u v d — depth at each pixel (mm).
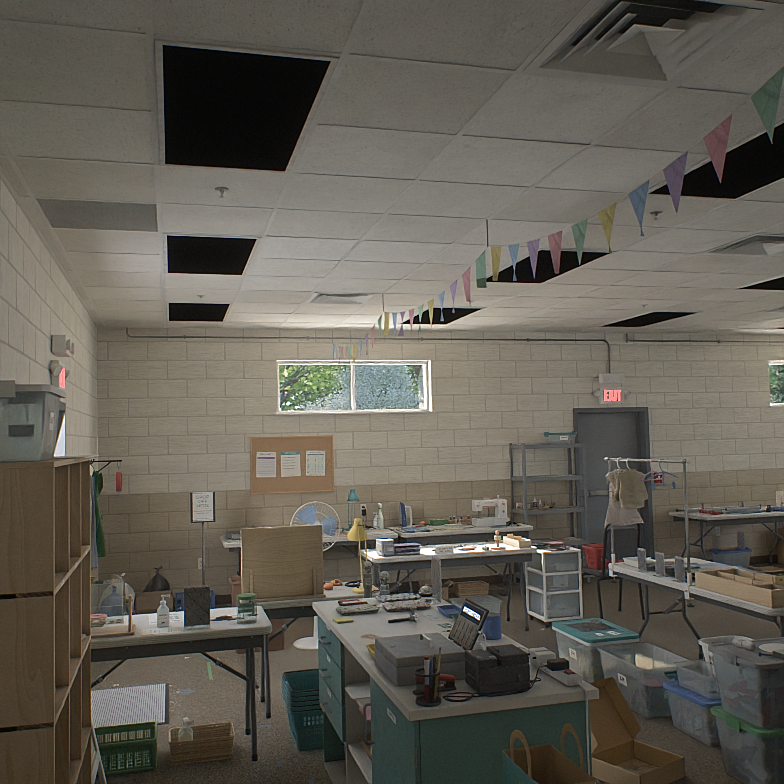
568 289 7154
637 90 3020
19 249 4268
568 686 2727
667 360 10501
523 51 2692
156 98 2979
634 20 2903
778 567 10347
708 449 10577
